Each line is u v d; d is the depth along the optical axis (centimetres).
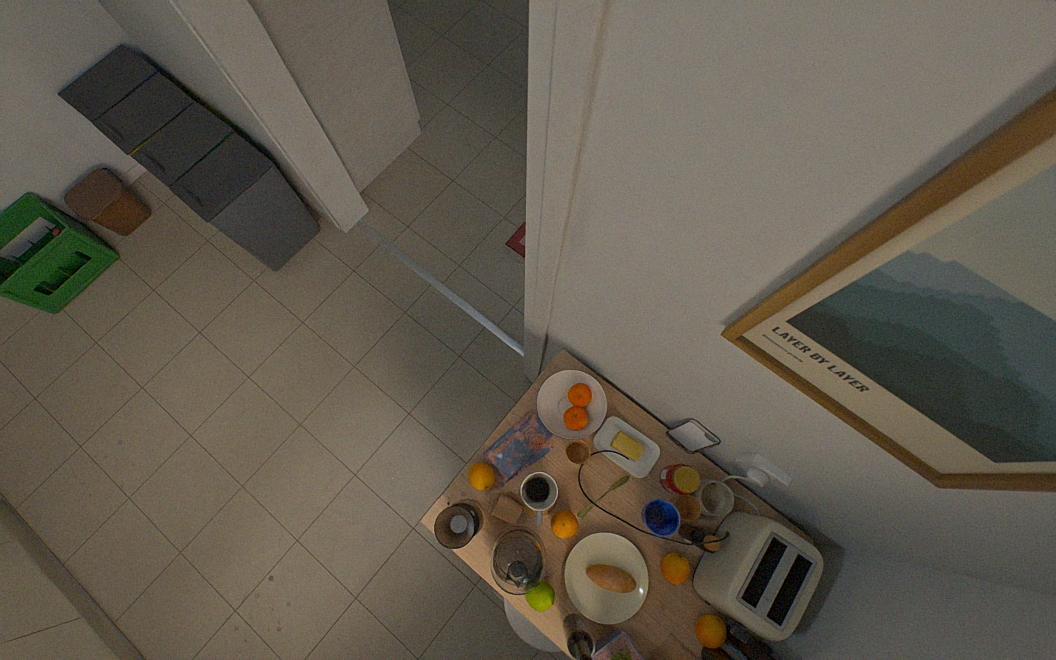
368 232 217.8
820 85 32.5
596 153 54.1
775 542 97.7
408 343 203.1
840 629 90.7
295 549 181.0
